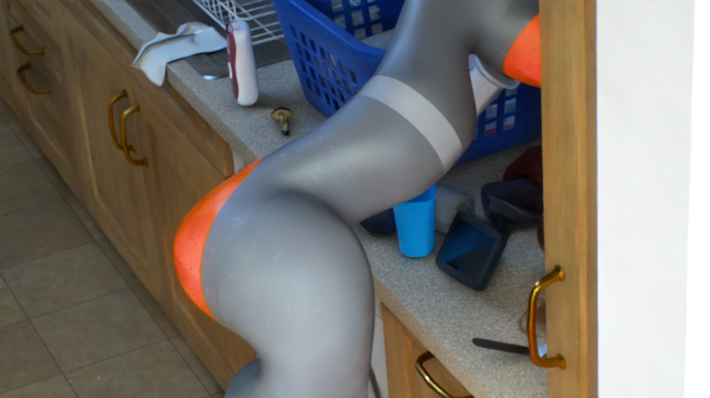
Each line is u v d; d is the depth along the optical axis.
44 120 4.441
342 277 1.888
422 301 2.484
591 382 2.119
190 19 3.369
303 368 1.913
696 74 1.079
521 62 2.047
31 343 4.082
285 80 3.109
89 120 4.010
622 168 1.321
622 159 1.317
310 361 1.907
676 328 1.316
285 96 3.056
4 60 4.685
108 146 3.919
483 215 2.671
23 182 4.739
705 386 1.177
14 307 4.218
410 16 2.037
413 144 1.966
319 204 1.940
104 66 3.746
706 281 1.138
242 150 2.942
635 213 1.323
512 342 2.384
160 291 3.865
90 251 4.411
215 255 1.914
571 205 2.021
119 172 3.897
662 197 1.281
